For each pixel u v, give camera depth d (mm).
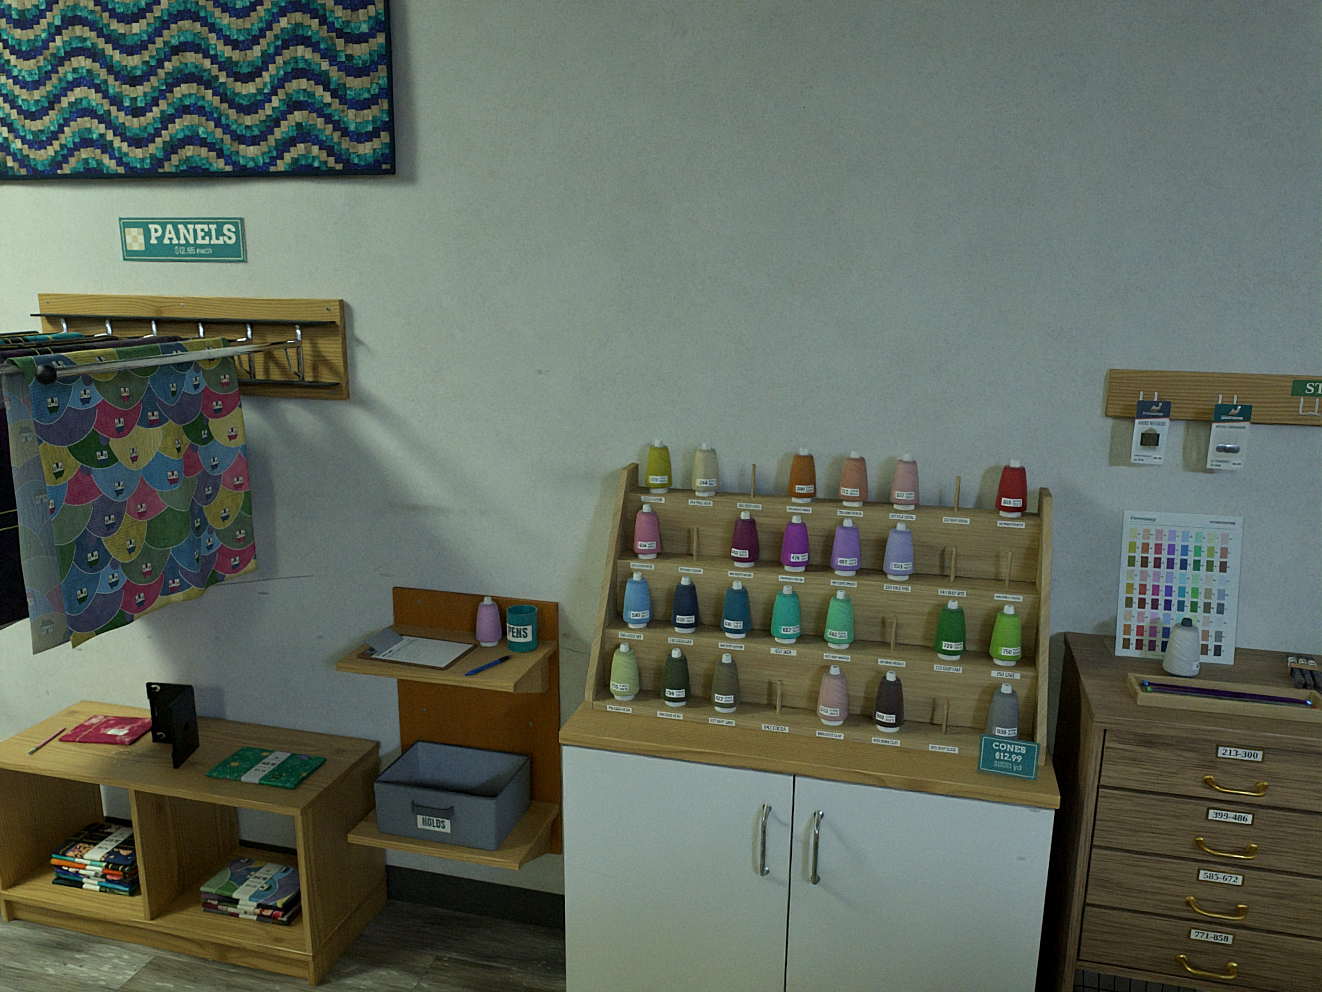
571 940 1978
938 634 1874
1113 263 1878
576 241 2126
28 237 2467
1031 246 1907
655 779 1851
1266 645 1959
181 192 2334
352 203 2234
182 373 2084
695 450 2161
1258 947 1688
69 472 1820
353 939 2465
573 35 2033
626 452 2202
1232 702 1653
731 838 1839
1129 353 1906
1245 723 1625
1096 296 1898
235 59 2207
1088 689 1750
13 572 1874
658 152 2042
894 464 2062
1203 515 1853
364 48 2116
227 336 2363
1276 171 1780
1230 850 1664
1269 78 1752
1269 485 1895
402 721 2486
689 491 2135
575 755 1883
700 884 1877
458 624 2385
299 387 2345
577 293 2150
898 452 2055
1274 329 1836
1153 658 1892
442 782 2460
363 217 2234
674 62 1996
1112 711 1664
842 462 2088
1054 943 1911
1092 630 2036
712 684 1982
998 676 1836
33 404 1734
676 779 1840
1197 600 1857
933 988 1804
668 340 2123
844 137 1948
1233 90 1770
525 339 2202
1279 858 1647
